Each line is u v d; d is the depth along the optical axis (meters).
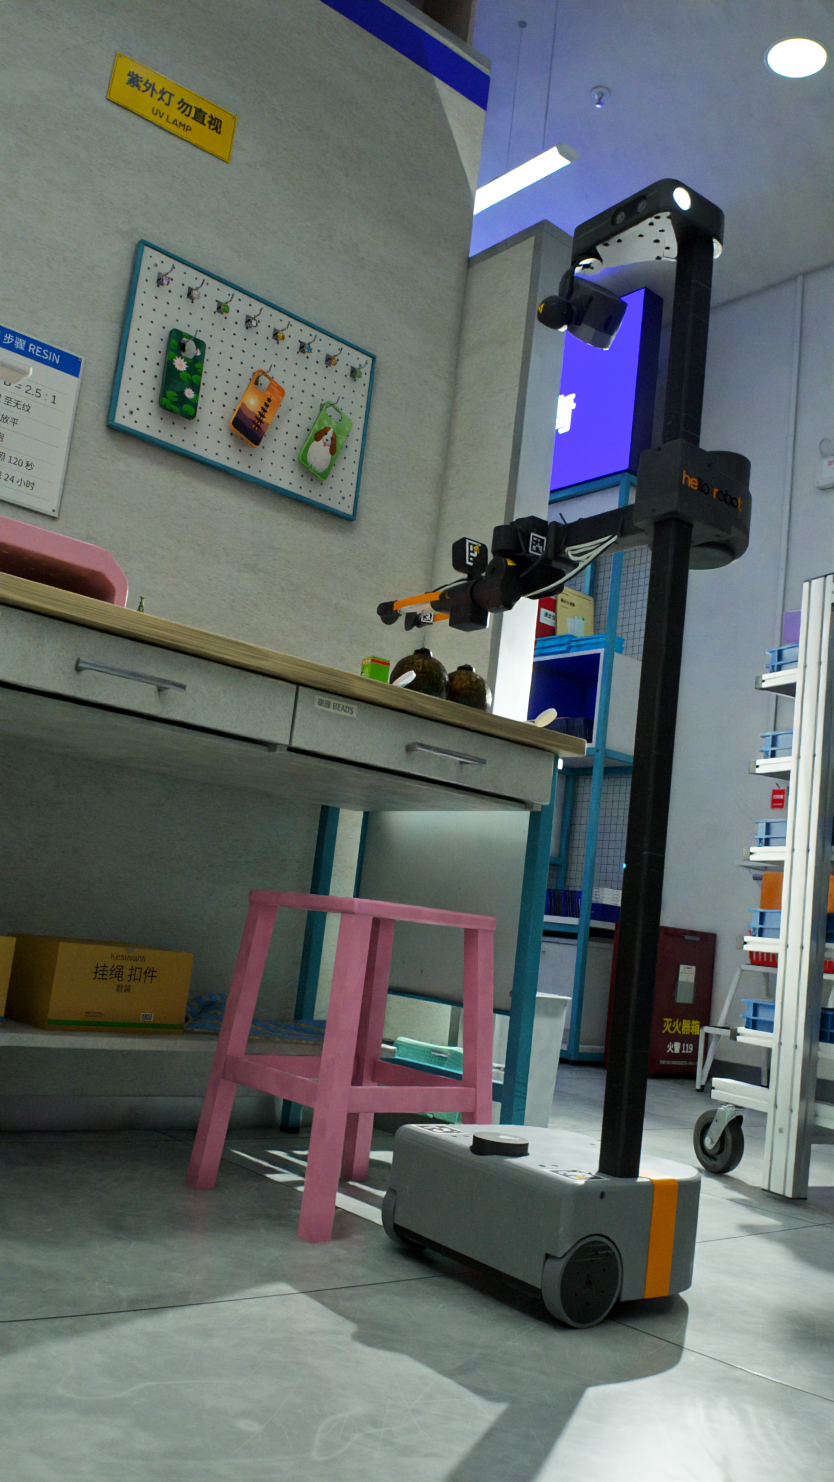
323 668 1.644
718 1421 1.075
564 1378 1.159
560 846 5.159
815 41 3.511
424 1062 2.191
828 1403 1.142
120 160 2.253
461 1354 1.199
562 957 4.571
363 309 2.624
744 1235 1.891
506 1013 2.022
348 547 2.567
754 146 4.069
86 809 2.154
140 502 2.252
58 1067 2.099
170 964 1.921
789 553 4.622
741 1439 1.034
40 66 2.149
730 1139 2.404
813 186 4.240
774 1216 2.066
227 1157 2.041
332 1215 1.585
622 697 4.715
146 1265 1.373
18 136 2.120
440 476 2.750
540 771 1.942
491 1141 1.458
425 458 2.723
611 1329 1.334
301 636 2.477
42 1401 0.949
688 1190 1.439
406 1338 1.229
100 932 2.161
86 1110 2.129
